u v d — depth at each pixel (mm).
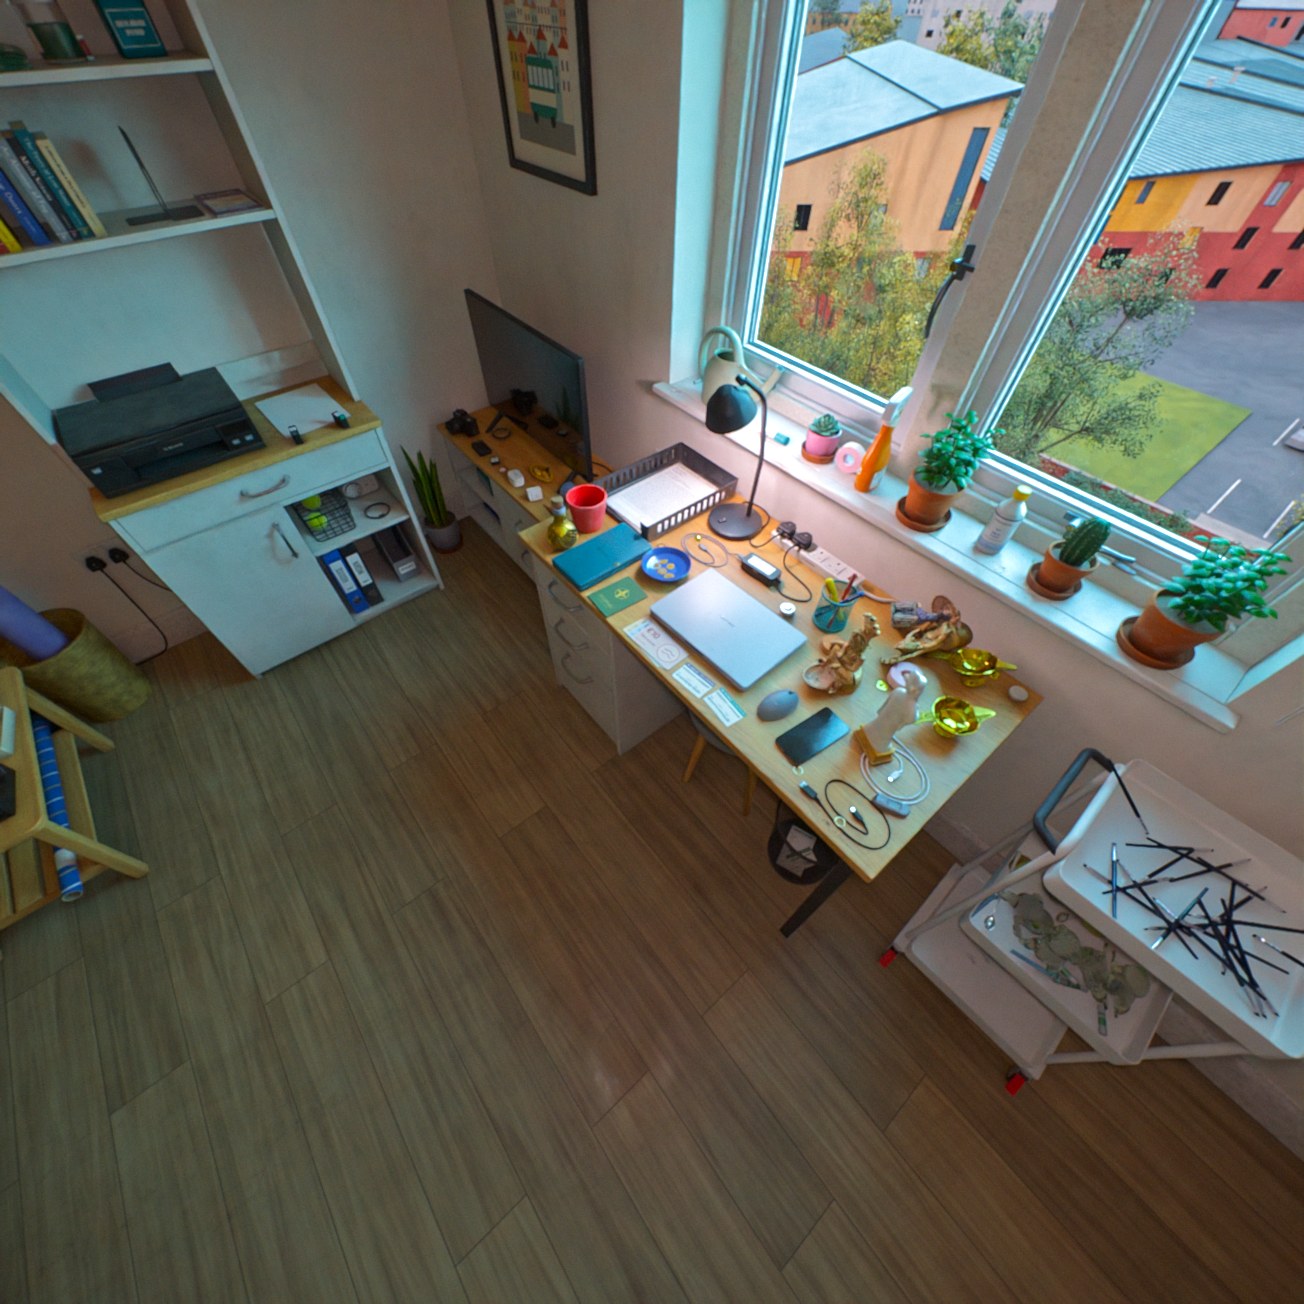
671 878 1674
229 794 1843
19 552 1771
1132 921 923
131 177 1427
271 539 1819
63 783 1707
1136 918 926
